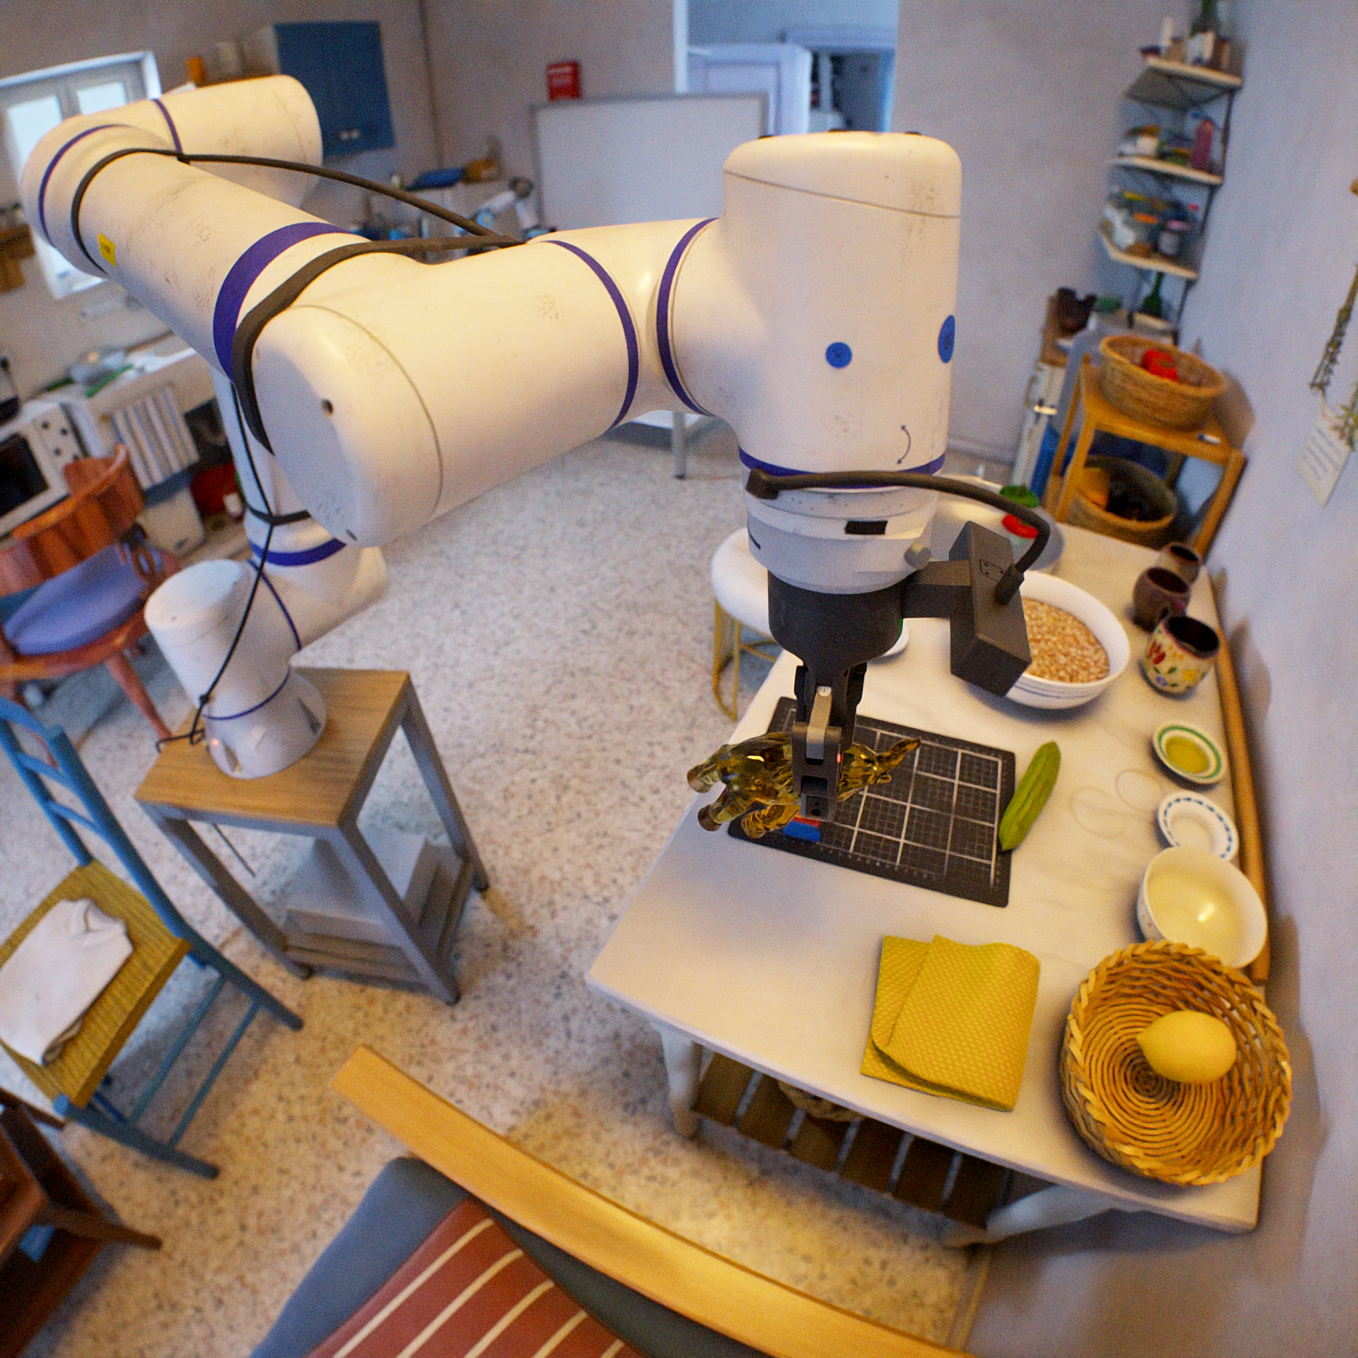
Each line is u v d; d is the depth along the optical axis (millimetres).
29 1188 653
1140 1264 525
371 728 1029
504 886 1563
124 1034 846
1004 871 671
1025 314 2731
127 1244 840
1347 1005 418
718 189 2855
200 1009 1017
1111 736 808
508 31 2796
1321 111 716
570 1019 1329
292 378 215
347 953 1270
